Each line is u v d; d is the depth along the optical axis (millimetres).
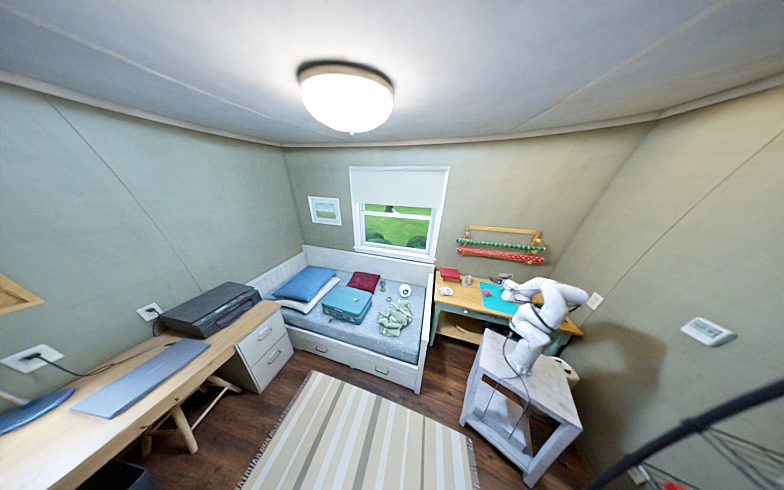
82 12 478
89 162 1120
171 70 644
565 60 536
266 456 1348
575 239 1607
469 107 822
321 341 1788
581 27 430
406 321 1643
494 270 1966
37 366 1119
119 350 1301
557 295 931
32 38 645
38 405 1088
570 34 444
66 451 943
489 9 354
